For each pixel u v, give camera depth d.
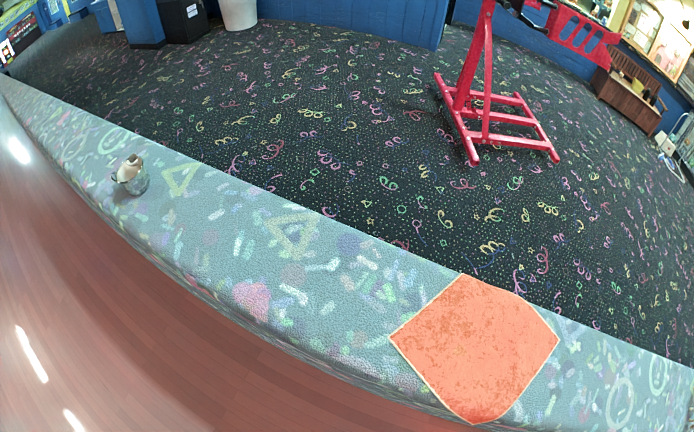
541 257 1.459
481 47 1.494
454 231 1.554
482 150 1.919
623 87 2.314
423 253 1.481
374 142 1.913
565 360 0.367
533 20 2.875
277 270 0.471
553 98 2.494
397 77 2.394
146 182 0.545
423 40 2.723
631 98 2.323
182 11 2.545
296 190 1.686
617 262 1.412
